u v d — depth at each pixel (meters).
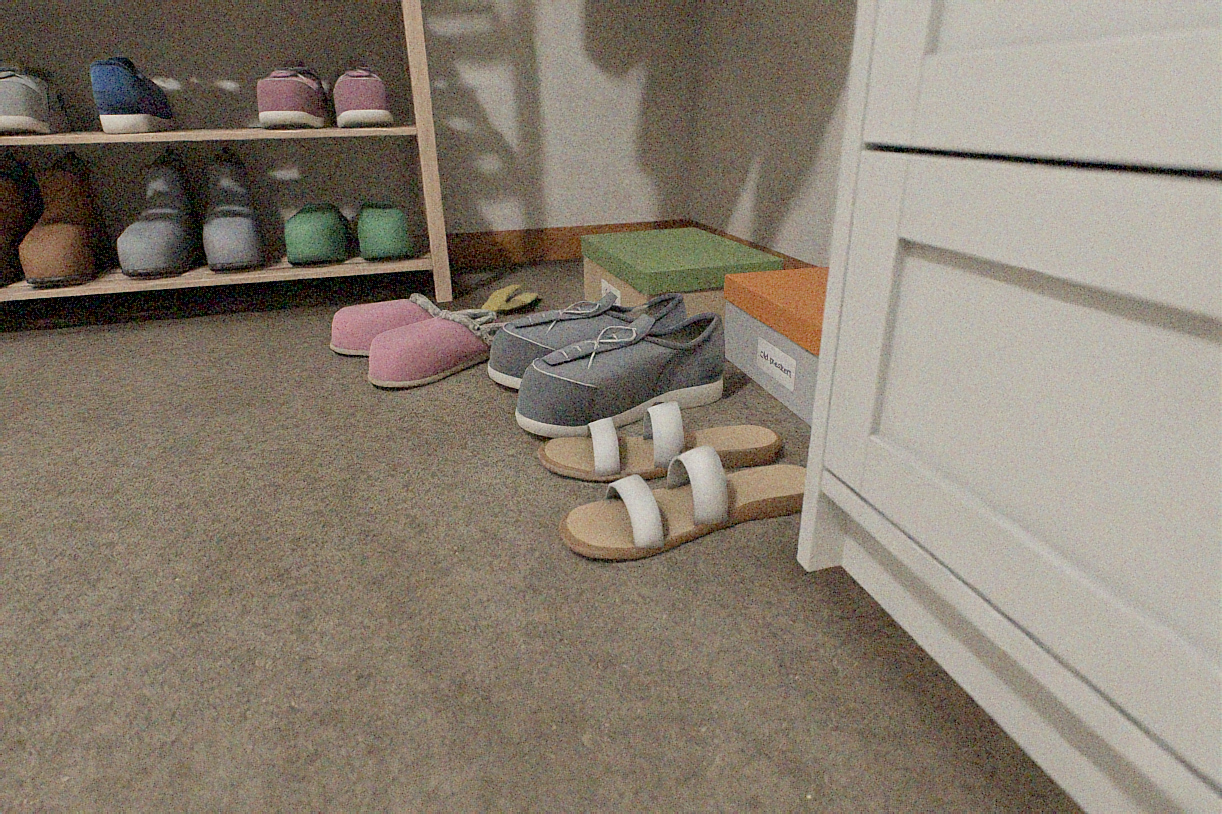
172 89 1.348
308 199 1.487
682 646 0.480
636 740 0.410
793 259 1.297
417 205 1.554
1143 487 0.290
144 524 0.631
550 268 1.590
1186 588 0.278
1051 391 0.326
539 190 1.618
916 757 0.397
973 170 0.344
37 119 1.096
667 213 1.727
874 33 0.403
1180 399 0.271
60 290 1.147
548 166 1.603
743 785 0.382
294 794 0.381
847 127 0.436
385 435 0.795
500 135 1.549
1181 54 0.248
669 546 0.581
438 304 1.315
